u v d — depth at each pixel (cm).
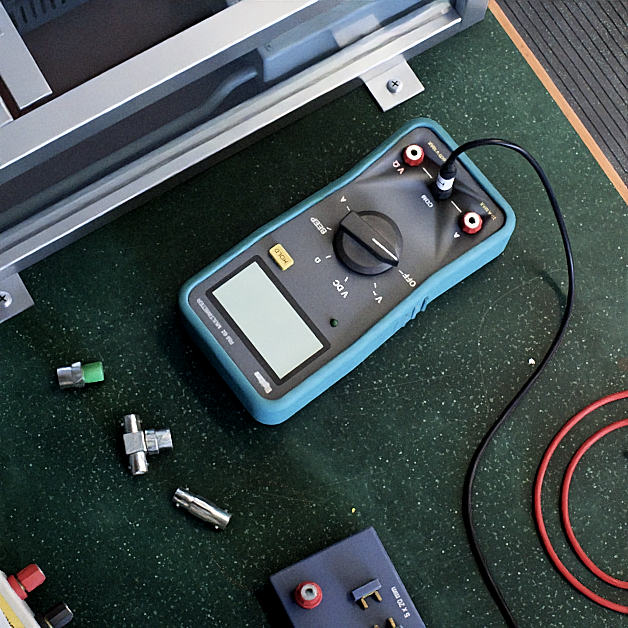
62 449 84.7
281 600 79.9
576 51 170.9
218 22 77.6
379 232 84.8
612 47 171.1
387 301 84.1
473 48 93.8
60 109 75.8
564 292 88.2
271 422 84.2
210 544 82.9
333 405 85.7
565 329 86.9
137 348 86.9
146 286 88.2
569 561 82.5
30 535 83.0
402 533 83.1
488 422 85.4
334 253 85.1
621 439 85.0
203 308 83.9
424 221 85.8
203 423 85.3
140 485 84.0
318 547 82.8
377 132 91.7
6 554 82.6
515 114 92.2
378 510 83.6
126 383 86.1
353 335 83.4
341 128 91.8
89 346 86.9
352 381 86.2
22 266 87.9
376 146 91.4
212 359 84.4
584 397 85.9
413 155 87.6
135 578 82.2
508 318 87.6
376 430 85.2
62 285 88.2
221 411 85.6
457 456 84.7
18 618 77.5
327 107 92.3
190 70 77.1
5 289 87.8
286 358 82.9
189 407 85.7
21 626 77.3
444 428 85.3
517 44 93.9
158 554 82.7
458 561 82.6
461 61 93.4
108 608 81.6
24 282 88.3
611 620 81.3
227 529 83.2
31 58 77.0
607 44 171.2
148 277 88.4
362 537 81.1
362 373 86.4
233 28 77.5
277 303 84.0
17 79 76.5
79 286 88.2
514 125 91.9
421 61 93.4
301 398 82.5
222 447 84.9
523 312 87.7
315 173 90.8
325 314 83.8
